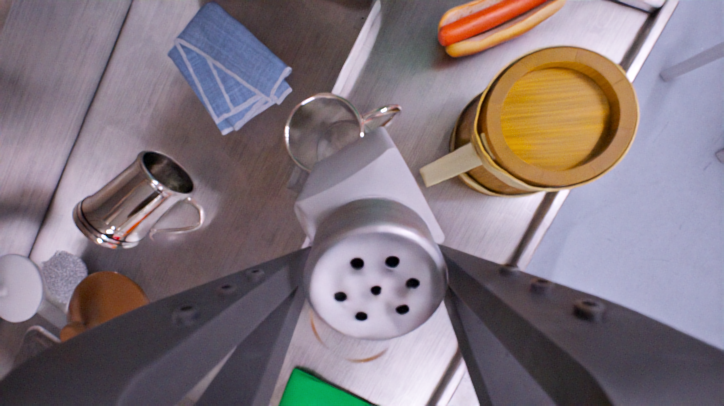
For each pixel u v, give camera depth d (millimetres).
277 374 81
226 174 363
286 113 350
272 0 351
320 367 347
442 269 76
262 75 341
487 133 200
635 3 285
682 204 1061
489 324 63
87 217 309
